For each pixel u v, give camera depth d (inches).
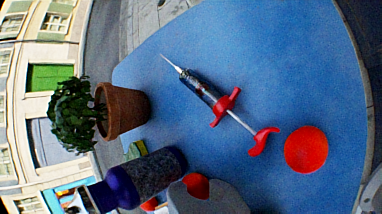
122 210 107.62
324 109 5.41
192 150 9.58
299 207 5.95
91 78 107.00
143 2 57.73
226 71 7.92
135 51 12.44
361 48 17.94
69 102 5.52
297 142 4.84
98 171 117.49
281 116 6.59
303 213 5.75
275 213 6.73
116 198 5.09
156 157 8.40
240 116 7.71
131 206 5.41
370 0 7.05
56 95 5.33
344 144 4.78
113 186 5.30
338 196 4.62
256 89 7.16
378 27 8.67
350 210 3.82
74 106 5.47
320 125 5.54
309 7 5.09
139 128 12.75
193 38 8.87
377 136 16.20
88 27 130.47
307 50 5.60
